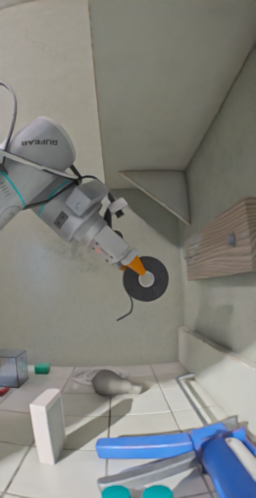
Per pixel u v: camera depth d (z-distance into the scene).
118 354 0.725
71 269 0.753
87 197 0.402
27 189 0.341
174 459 0.221
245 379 0.310
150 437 0.274
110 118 0.431
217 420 0.348
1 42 0.883
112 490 0.072
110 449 0.264
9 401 0.436
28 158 0.325
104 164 0.616
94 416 0.400
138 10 0.204
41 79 0.845
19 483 0.199
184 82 0.334
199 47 0.259
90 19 0.215
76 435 0.329
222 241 0.400
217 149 0.436
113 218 0.776
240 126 0.335
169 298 0.750
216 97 0.363
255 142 0.302
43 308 0.736
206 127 0.456
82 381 0.572
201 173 0.539
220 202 0.449
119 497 0.067
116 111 0.411
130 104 0.392
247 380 0.304
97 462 0.260
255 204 0.317
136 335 0.733
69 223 0.428
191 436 0.258
